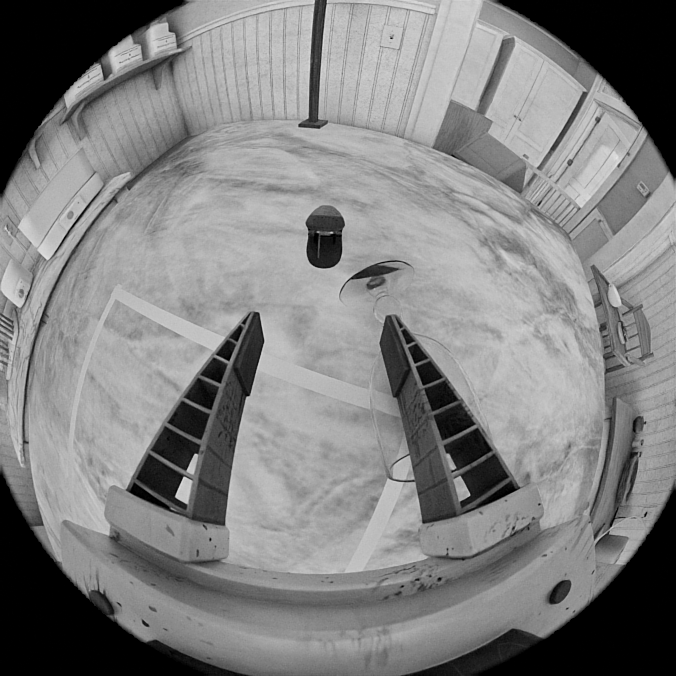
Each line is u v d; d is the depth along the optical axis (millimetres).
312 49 182
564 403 206
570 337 248
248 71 404
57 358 154
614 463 243
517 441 187
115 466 134
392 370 85
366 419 189
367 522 155
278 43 276
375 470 174
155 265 226
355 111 592
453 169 371
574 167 924
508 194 377
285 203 273
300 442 178
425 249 263
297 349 206
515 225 325
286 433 179
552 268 300
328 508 158
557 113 580
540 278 281
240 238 246
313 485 165
